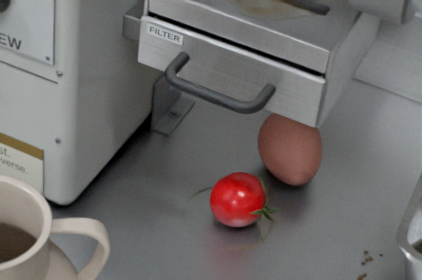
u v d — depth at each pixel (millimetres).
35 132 858
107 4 819
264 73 758
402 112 1077
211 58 771
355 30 770
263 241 914
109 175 960
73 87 819
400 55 1070
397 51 1069
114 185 950
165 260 887
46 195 898
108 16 829
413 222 841
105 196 938
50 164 872
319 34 780
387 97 1094
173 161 983
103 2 810
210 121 1034
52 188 889
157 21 775
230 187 897
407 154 1026
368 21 807
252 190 897
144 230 911
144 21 779
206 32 821
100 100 875
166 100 1017
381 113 1072
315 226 937
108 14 827
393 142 1038
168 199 944
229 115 1044
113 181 954
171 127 1014
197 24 768
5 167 899
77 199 932
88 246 890
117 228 910
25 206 703
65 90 818
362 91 1097
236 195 893
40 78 820
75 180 887
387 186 987
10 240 774
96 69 844
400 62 1075
